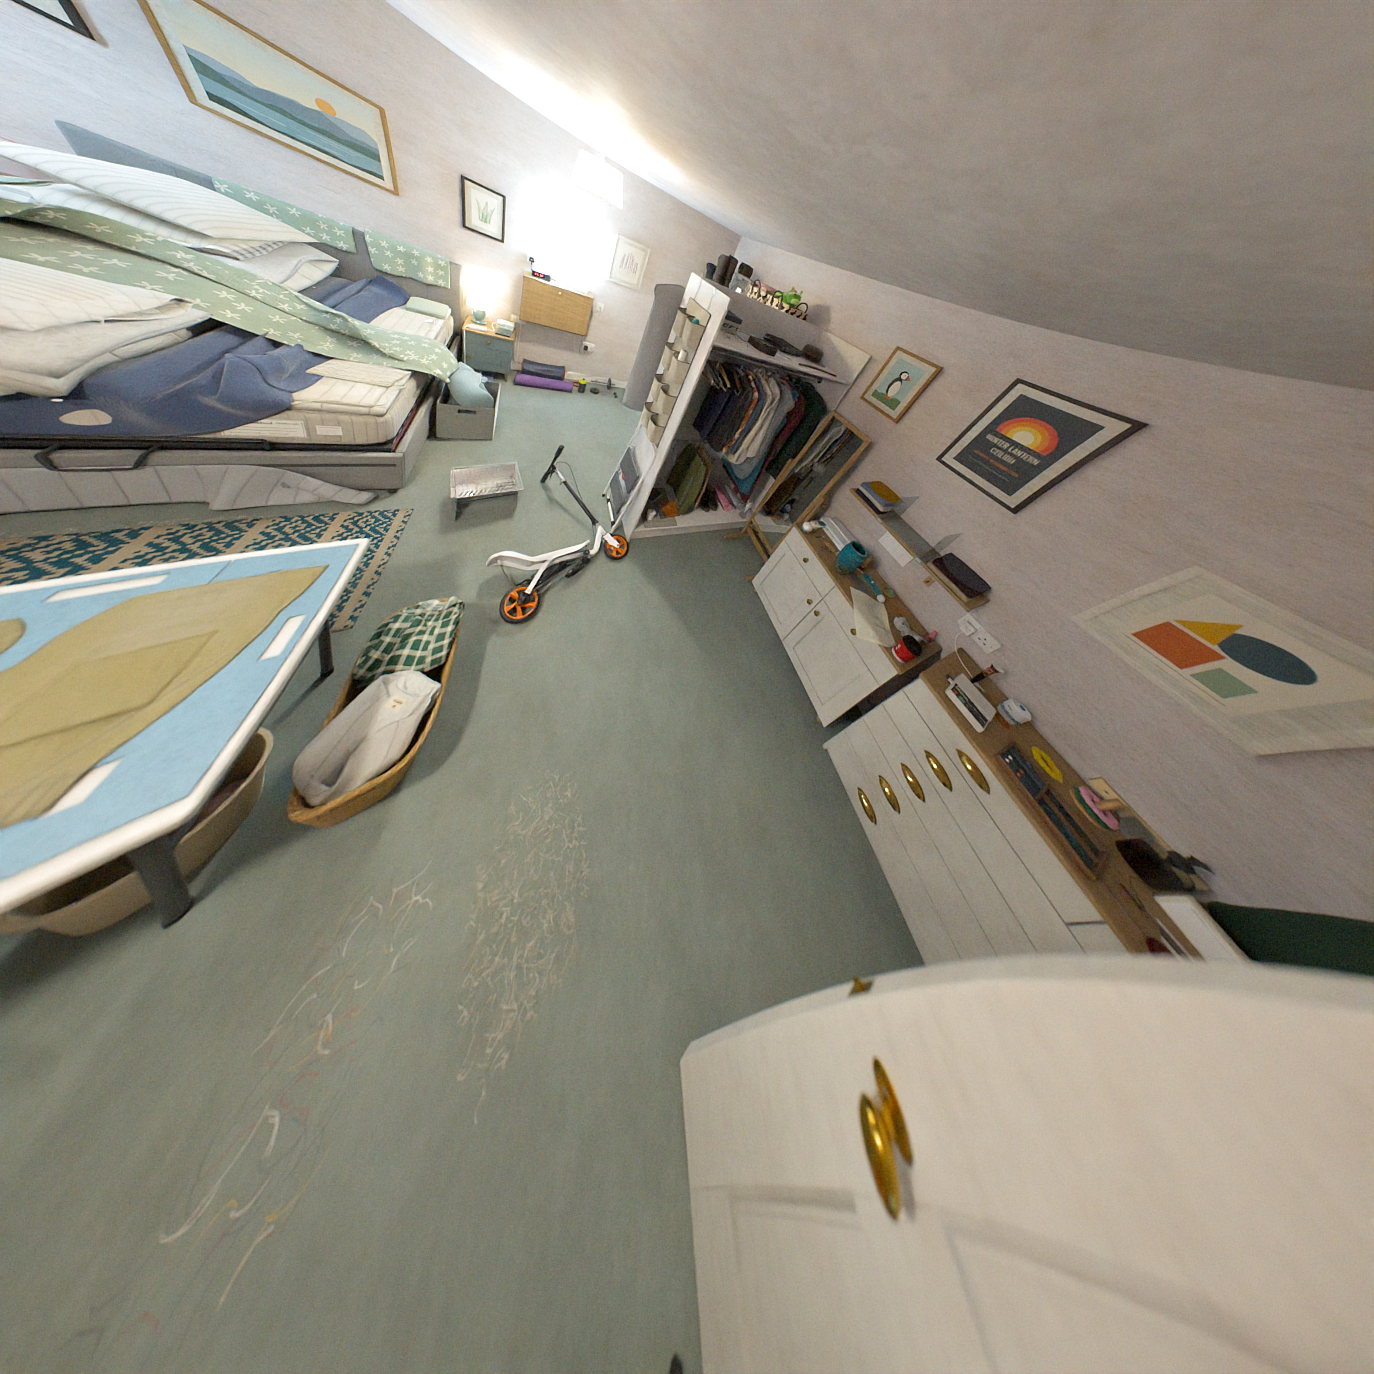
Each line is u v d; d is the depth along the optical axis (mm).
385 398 1949
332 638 1541
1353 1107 426
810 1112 836
